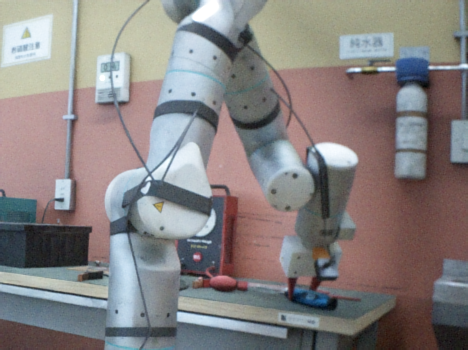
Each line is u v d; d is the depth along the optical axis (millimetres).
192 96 881
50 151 2445
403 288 1586
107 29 2229
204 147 896
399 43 1542
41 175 2483
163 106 905
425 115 1441
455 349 1264
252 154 1174
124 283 968
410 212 1563
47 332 2501
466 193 1453
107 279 1630
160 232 883
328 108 1703
